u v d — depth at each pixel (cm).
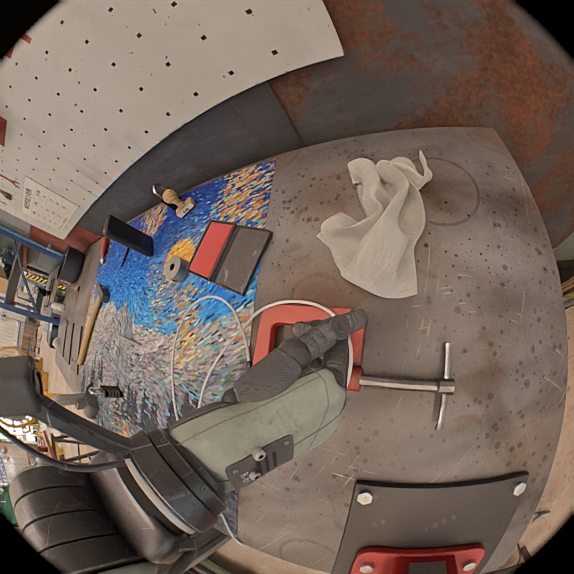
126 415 38.5
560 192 27.0
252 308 31.6
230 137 39.0
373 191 23.3
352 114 31.7
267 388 10.8
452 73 18.1
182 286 40.0
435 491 13.8
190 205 45.5
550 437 9.4
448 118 26.5
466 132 24.3
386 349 22.6
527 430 11.7
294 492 20.9
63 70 12.8
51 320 98.7
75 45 9.7
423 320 21.7
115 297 54.0
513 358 15.5
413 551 10.5
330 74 24.6
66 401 38.7
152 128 32.6
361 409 21.7
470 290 20.0
